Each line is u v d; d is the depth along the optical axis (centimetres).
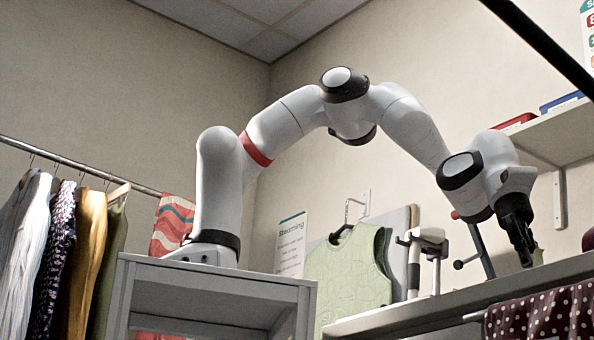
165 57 369.9
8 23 329.1
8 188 310.0
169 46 372.9
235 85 388.5
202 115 372.7
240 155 213.3
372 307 277.5
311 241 325.8
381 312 195.1
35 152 286.3
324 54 370.5
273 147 219.6
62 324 265.6
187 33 380.9
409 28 328.6
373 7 352.6
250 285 188.0
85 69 344.3
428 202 288.9
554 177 247.0
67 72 338.9
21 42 330.2
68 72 339.2
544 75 265.2
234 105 384.8
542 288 164.1
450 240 274.8
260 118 220.0
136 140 349.2
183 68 374.0
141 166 347.1
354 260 292.4
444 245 254.0
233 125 381.2
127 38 360.9
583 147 236.3
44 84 331.2
